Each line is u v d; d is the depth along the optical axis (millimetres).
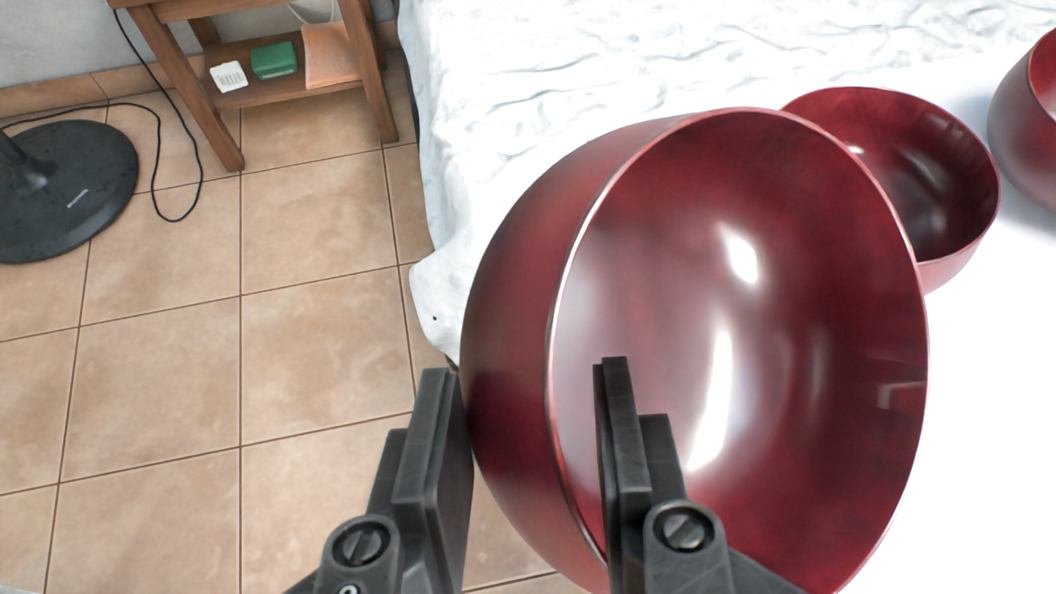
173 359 1354
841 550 173
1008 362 365
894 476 178
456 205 900
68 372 1352
